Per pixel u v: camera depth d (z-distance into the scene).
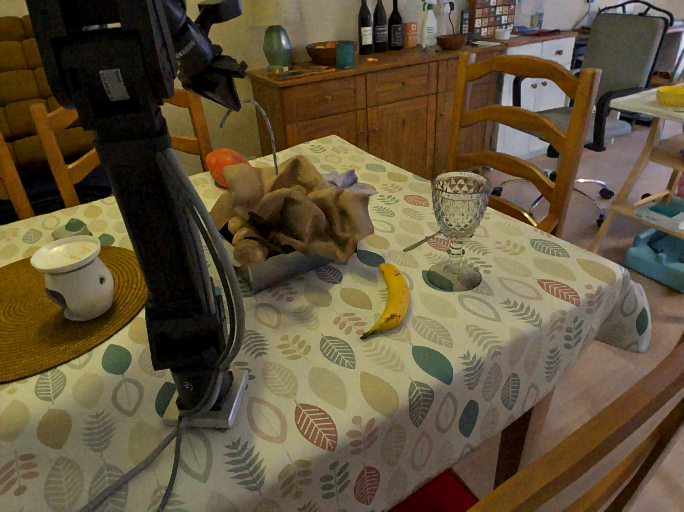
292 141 2.284
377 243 0.878
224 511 0.464
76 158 1.306
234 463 0.497
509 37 2.808
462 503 0.754
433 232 0.900
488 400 0.668
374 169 1.191
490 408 0.679
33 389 0.610
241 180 0.816
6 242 0.977
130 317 0.723
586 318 0.725
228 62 0.651
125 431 0.544
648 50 2.181
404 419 0.568
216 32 2.291
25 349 0.673
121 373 0.627
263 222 0.823
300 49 2.532
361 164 1.228
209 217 0.392
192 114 1.240
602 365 1.618
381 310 0.708
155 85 0.371
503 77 2.805
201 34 0.627
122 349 0.668
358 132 2.445
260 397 0.576
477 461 1.340
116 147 0.390
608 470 0.260
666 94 1.589
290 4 2.155
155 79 0.367
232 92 0.707
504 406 0.696
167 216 0.435
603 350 1.679
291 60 2.534
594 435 0.237
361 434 0.534
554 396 1.519
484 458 1.346
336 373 0.602
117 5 0.344
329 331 0.674
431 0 2.627
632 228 2.398
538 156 3.332
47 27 0.341
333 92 2.284
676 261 1.956
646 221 1.817
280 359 0.632
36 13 0.337
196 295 0.490
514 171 1.263
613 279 0.741
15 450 0.529
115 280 0.816
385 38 2.613
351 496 0.571
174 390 0.595
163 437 0.534
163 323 0.489
